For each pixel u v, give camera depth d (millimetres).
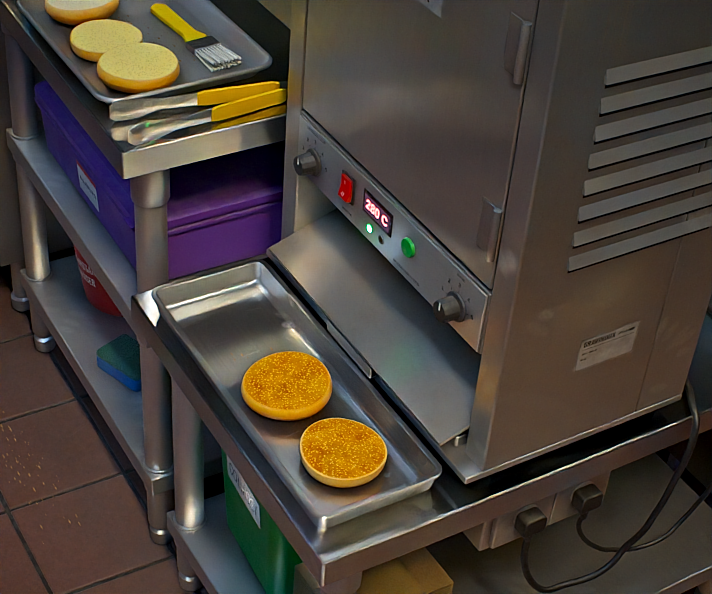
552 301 1350
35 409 2327
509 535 1630
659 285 1430
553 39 1145
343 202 1569
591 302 1385
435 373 1522
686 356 1544
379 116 1445
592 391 1485
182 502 1908
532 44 1178
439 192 1382
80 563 2068
